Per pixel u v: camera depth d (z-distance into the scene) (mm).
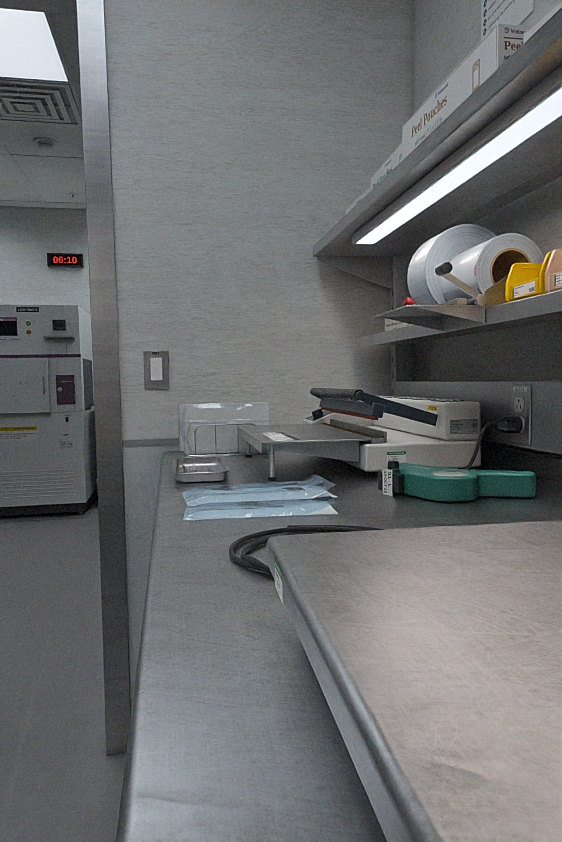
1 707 2205
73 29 3017
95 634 2813
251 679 436
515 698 258
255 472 1405
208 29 1847
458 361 1706
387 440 1354
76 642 2733
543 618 341
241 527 883
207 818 300
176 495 1140
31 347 5162
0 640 2776
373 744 231
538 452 1348
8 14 2885
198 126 1857
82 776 1811
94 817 1642
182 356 1888
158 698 413
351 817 299
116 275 1841
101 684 2350
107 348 1837
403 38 1949
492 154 987
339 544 499
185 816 302
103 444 1851
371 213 1420
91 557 4049
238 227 1895
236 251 1898
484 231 1323
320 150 1924
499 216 1478
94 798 1715
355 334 1977
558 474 1204
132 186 1835
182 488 1214
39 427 5209
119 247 1838
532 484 1045
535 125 878
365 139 1947
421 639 316
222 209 1883
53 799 1717
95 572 3727
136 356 1864
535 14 1323
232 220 1890
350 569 433
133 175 1833
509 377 1453
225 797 315
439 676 277
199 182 1867
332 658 300
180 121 1848
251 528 876
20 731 2051
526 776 209
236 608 571
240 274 1904
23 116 3924
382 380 2002
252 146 1888
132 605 1904
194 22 1839
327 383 1971
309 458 1634
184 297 1879
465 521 895
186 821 299
